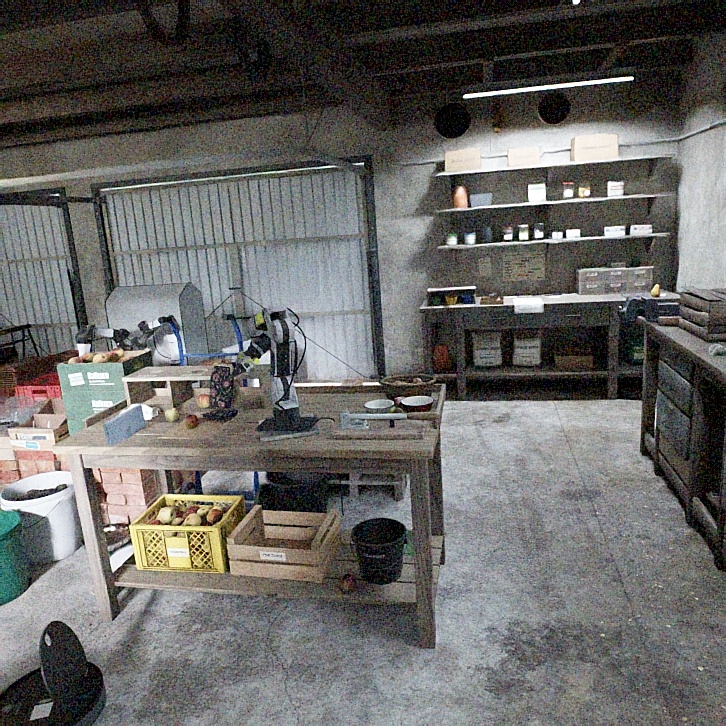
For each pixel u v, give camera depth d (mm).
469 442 4097
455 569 2621
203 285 5948
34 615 2499
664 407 3121
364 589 2278
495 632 2201
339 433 2076
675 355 2916
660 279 5008
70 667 1940
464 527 2974
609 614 2247
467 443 4082
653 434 3620
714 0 3523
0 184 3816
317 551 2305
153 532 2500
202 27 3334
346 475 3434
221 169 5559
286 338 2074
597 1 2924
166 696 2002
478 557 2700
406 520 3088
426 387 2411
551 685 1928
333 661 2114
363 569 2313
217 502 3442
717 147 3935
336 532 2537
